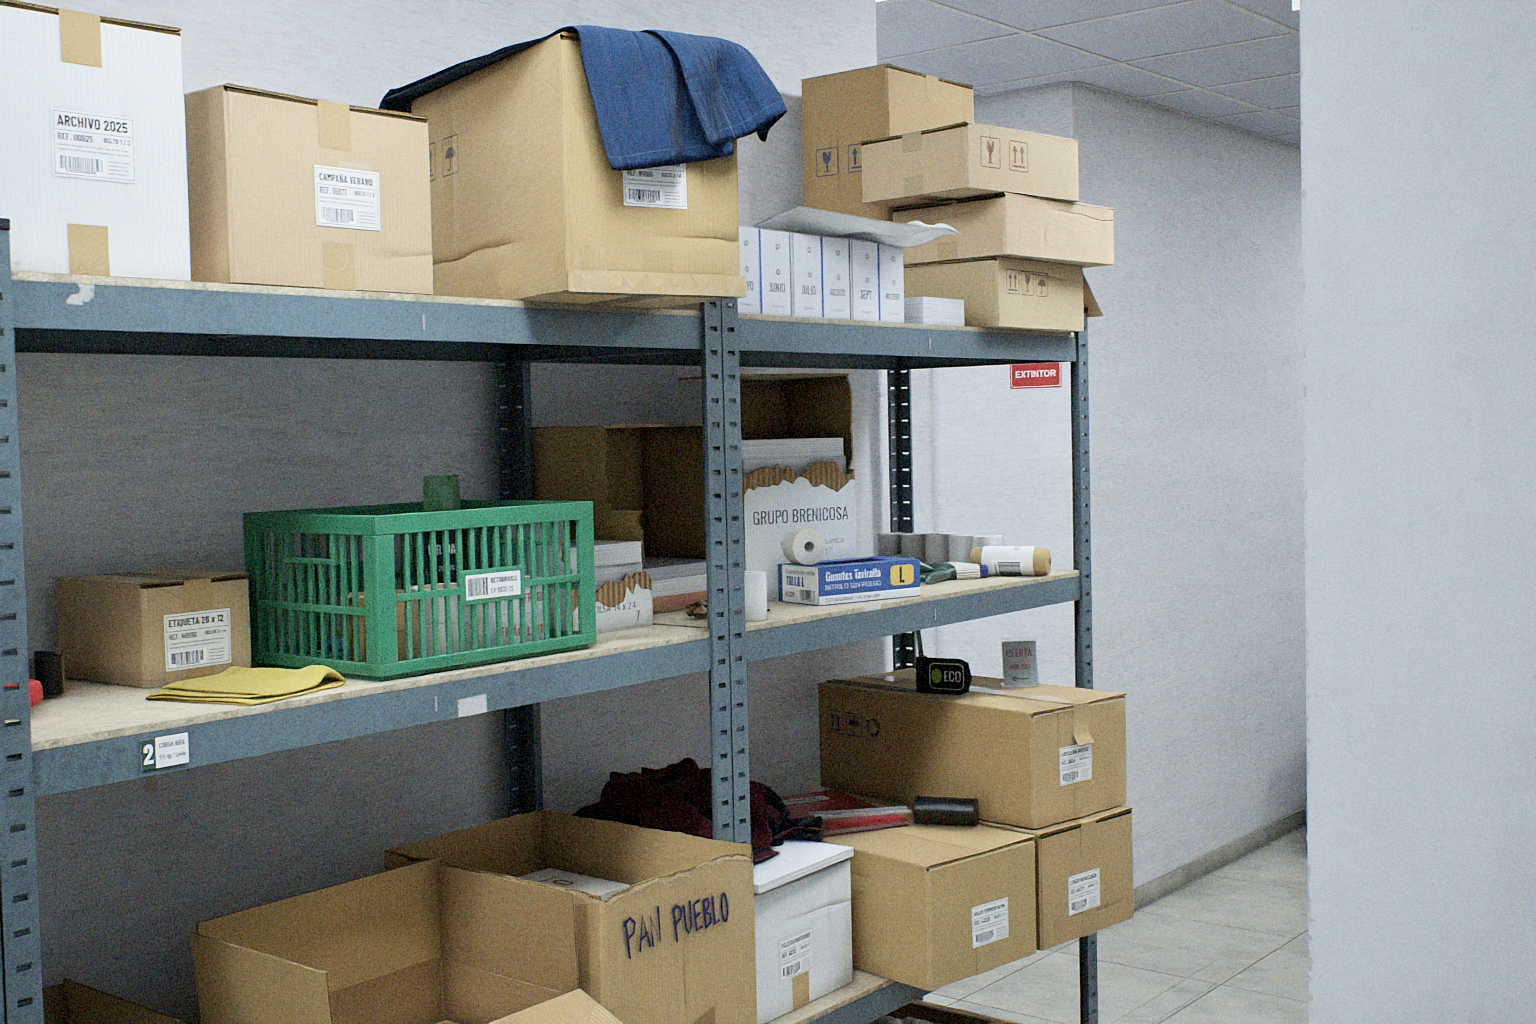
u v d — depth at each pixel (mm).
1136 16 4942
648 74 2293
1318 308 864
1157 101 6275
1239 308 6959
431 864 2510
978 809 3336
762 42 3630
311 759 2759
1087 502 3649
